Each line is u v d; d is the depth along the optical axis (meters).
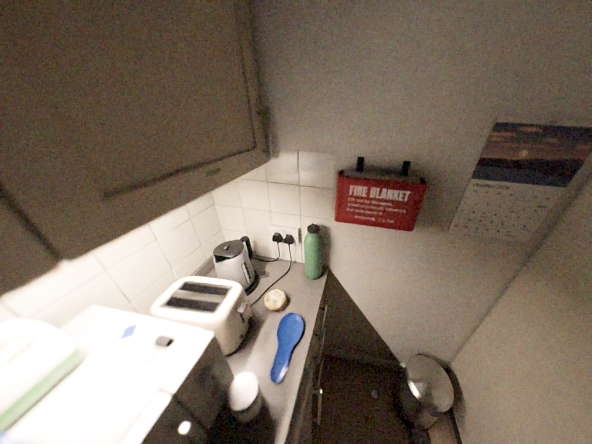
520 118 0.564
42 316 0.442
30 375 0.311
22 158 0.212
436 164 0.668
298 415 0.562
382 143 0.666
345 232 0.877
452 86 0.558
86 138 0.265
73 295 0.488
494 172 0.645
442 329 1.084
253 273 0.863
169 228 0.720
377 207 0.705
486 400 0.903
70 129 0.249
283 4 0.536
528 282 0.769
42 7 0.217
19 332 0.317
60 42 0.233
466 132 0.607
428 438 1.089
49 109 0.226
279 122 0.693
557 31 0.472
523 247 0.760
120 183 0.309
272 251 1.021
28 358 0.310
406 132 0.637
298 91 0.634
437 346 1.167
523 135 0.581
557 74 0.508
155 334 0.435
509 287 0.855
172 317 0.549
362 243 0.890
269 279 0.915
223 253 0.746
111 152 0.293
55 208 0.240
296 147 0.726
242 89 0.573
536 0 0.454
